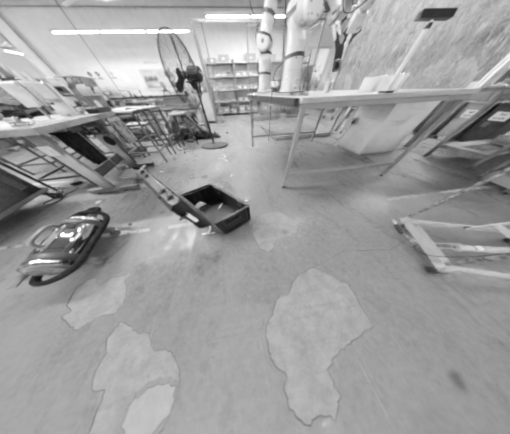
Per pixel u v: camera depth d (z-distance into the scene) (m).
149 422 0.432
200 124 3.430
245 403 0.452
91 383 0.495
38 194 1.265
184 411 0.445
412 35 1.091
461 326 0.576
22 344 0.581
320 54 6.807
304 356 0.527
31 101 0.912
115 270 0.814
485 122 2.060
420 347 0.534
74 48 4.047
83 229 0.813
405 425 0.414
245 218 1.051
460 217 1.035
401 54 1.177
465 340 0.544
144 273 0.795
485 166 1.628
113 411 0.450
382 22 1.247
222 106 5.841
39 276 0.686
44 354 0.556
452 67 0.949
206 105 4.106
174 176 1.715
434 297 0.657
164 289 0.726
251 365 0.515
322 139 2.701
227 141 2.831
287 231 0.991
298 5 0.677
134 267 0.824
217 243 0.934
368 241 0.904
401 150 2.111
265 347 0.549
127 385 0.489
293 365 0.511
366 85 1.039
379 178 1.505
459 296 0.656
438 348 0.531
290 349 0.542
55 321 0.638
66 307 0.678
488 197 1.199
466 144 1.710
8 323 0.638
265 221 1.074
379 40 1.298
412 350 0.529
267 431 0.414
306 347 0.545
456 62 0.929
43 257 0.641
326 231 0.979
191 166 1.930
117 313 0.652
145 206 1.273
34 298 0.715
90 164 2.124
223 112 5.773
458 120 2.291
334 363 0.510
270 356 0.530
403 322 0.592
